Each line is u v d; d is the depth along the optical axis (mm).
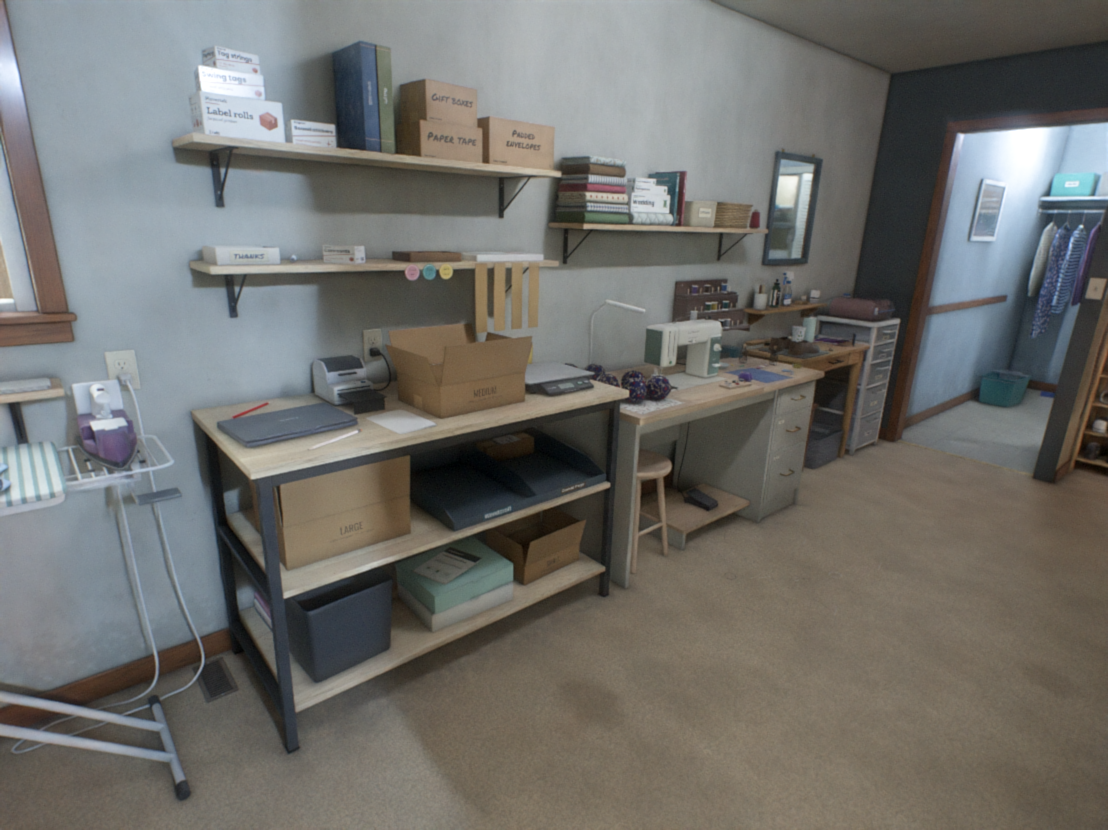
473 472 2424
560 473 2442
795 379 3045
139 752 1641
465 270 2412
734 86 3174
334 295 2107
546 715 1914
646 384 2588
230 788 1643
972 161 4462
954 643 2319
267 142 1656
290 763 1721
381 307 2225
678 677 2093
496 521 2048
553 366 2431
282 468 1524
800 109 3593
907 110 4119
